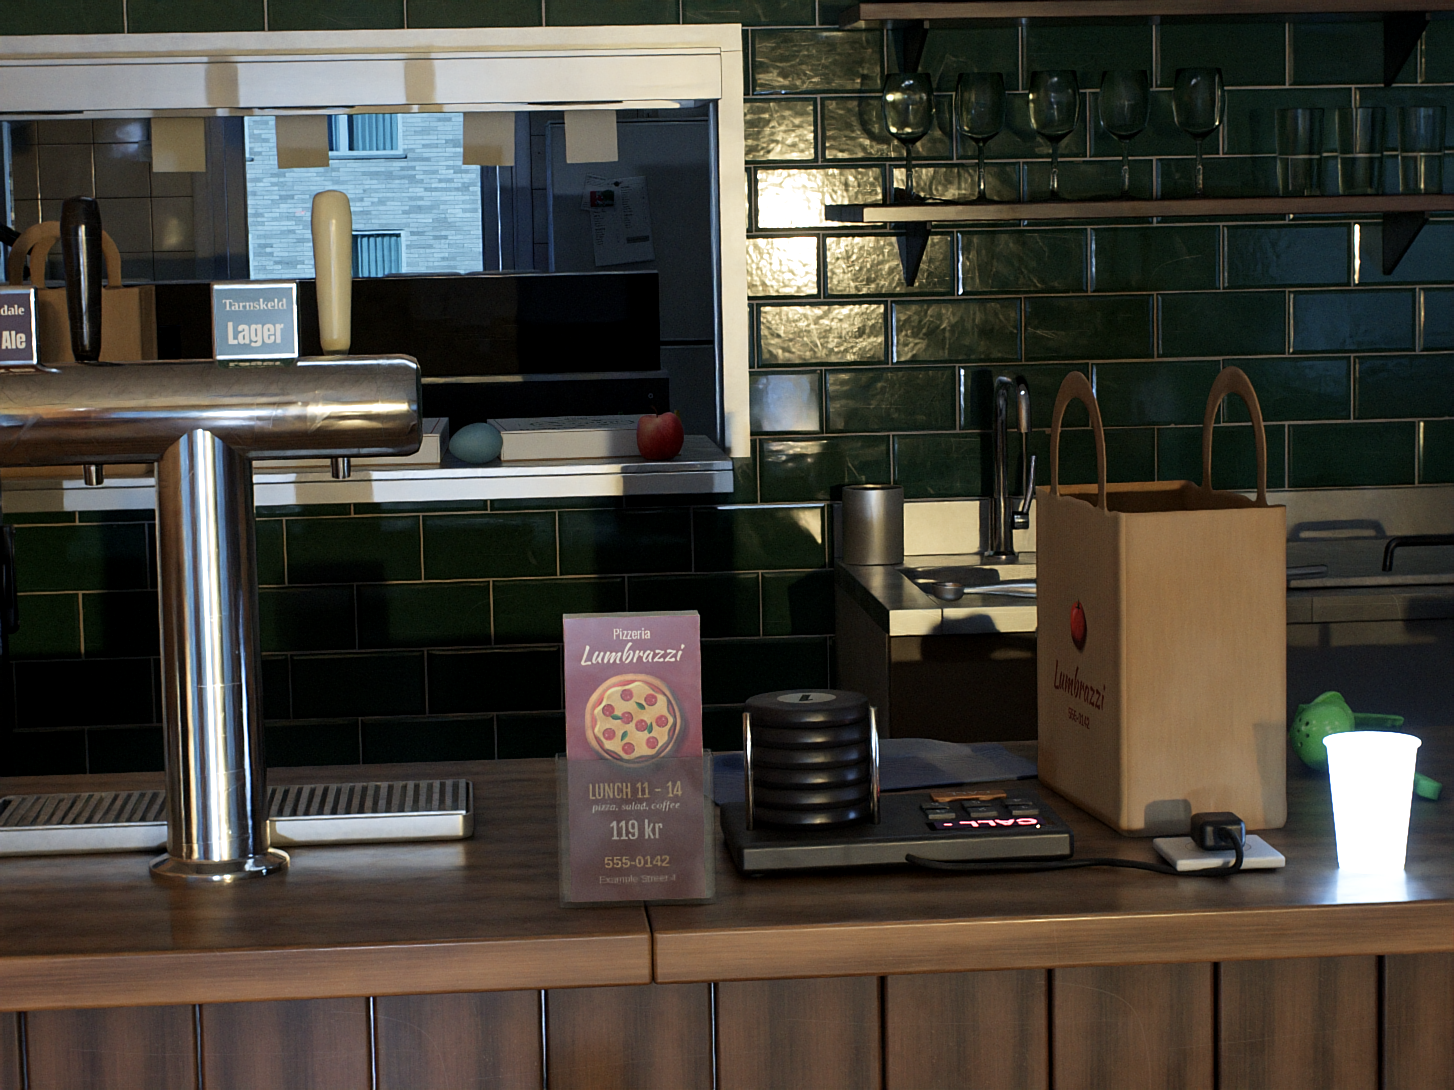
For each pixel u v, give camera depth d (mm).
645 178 10716
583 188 10703
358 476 4288
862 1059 2241
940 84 4498
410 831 2483
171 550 2348
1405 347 4600
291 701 4519
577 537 4525
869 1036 2239
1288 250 4568
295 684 4514
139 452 2340
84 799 2571
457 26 4430
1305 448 4603
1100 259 4546
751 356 4518
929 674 3991
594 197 10698
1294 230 4566
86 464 2354
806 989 2232
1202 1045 2261
